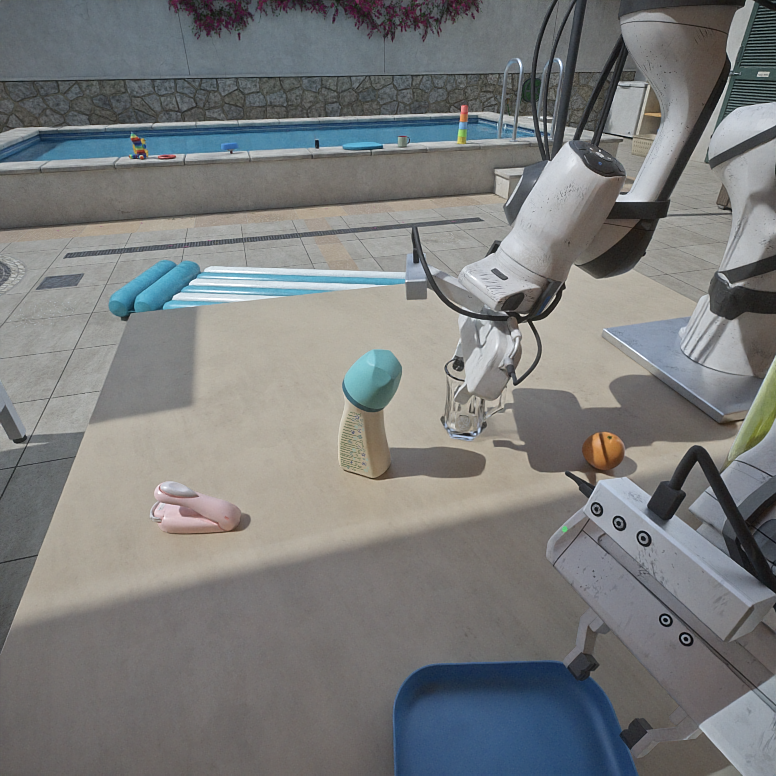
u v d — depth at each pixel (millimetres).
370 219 4515
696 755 392
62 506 615
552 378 853
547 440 715
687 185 5616
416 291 574
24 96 6968
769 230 729
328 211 4761
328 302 1126
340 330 1009
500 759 389
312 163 4761
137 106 7380
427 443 711
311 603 503
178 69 7312
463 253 3713
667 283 3196
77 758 393
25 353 2485
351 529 582
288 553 555
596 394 812
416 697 426
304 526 587
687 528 262
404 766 384
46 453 1850
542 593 511
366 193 5048
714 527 324
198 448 706
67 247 3895
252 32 7323
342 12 7494
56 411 2072
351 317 1060
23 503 1642
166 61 7226
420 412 774
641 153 7236
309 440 719
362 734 406
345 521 592
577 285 1200
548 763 387
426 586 519
